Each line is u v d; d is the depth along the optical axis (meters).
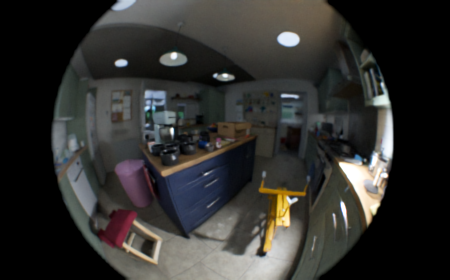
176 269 0.309
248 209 1.189
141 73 1.734
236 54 1.600
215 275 0.313
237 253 0.569
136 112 2.094
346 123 0.898
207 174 0.851
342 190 0.315
